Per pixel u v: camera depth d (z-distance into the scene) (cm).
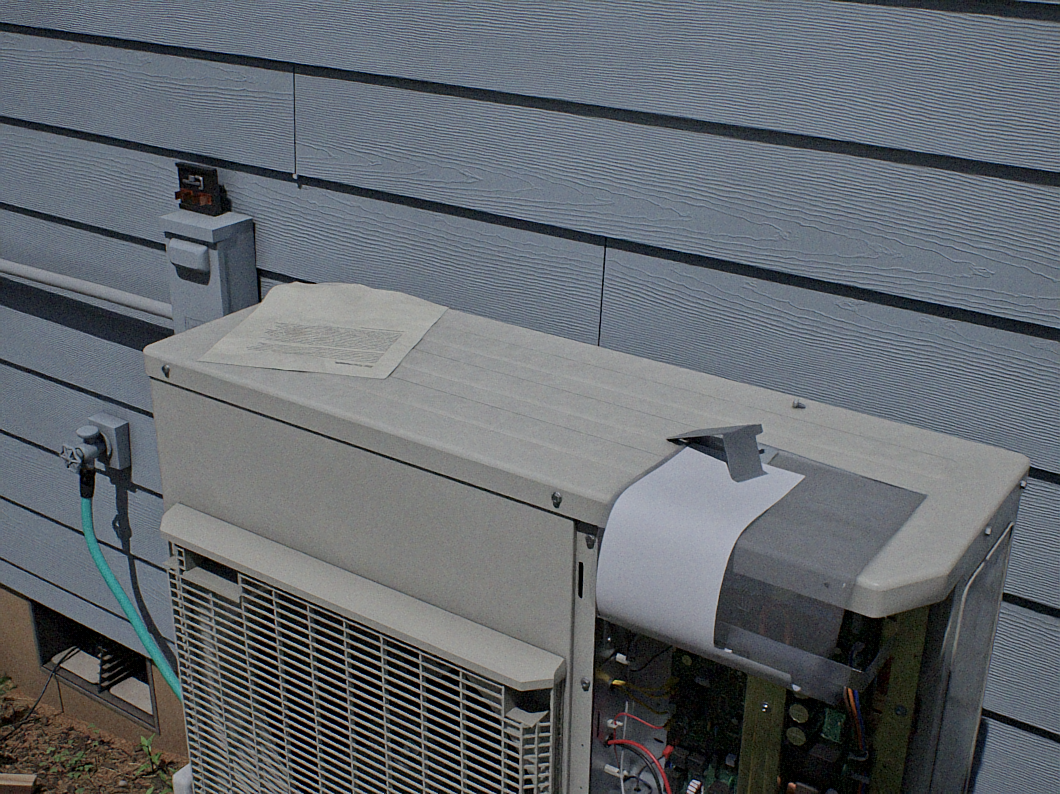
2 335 276.5
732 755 134.5
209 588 154.1
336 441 140.2
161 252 238.7
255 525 153.0
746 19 160.5
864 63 153.7
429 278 203.0
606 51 172.5
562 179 183.1
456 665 141.5
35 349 271.1
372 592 142.4
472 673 133.5
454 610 138.4
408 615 138.7
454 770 161.1
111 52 228.7
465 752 137.9
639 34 169.2
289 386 144.2
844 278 163.5
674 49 167.0
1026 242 149.8
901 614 118.4
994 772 174.8
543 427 134.8
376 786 173.2
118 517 274.1
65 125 241.1
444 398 141.3
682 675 135.0
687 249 174.9
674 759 137.2
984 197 151.1
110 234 245.6
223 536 153.3
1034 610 164.5
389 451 135.7
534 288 192.2
